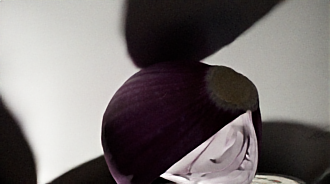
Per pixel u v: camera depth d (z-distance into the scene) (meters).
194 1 0.306
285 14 0.332
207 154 0.335
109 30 0.312
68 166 0.437
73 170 0.444
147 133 0.306
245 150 0.323
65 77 0.340
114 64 0.339
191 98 0.302
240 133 0.317
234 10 0.320
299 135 0.476
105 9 0.297
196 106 0.301
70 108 0.369
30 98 0.350
